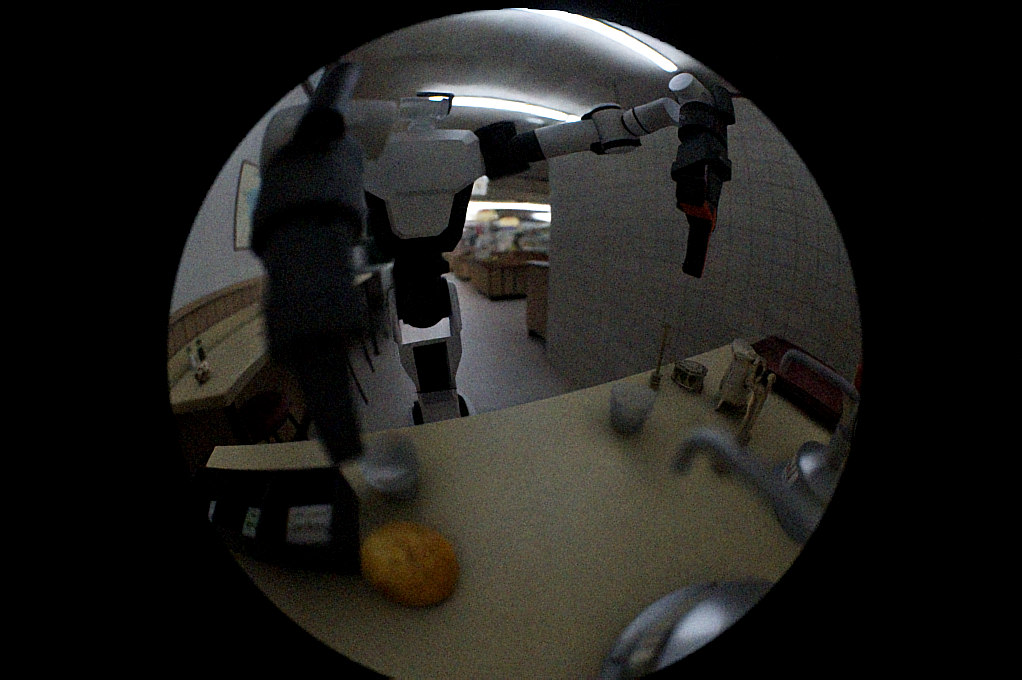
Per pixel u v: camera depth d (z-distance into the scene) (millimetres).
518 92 2389
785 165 314
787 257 495
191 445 282
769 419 266
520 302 4810
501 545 169
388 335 3127
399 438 283
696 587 99
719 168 198
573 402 357
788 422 246
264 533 93
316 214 101
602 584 129
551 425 313
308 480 165
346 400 109
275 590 65
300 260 88
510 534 179
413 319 587
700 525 156
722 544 129
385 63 1139
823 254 323
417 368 651
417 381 611
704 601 64
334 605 86
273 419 619
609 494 212
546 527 184
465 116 3137
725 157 181
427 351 644
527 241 11345
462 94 2354
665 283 1139
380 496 203
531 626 102
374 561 115
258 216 75
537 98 2564
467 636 92
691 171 247
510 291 4864
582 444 279
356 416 112
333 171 96
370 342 3051
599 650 75
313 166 85
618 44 918
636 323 1398
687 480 209
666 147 828
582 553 158
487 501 211
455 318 623
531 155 492
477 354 2689
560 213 1886
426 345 637
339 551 111
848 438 68
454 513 196
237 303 744
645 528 170
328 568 111
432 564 125
